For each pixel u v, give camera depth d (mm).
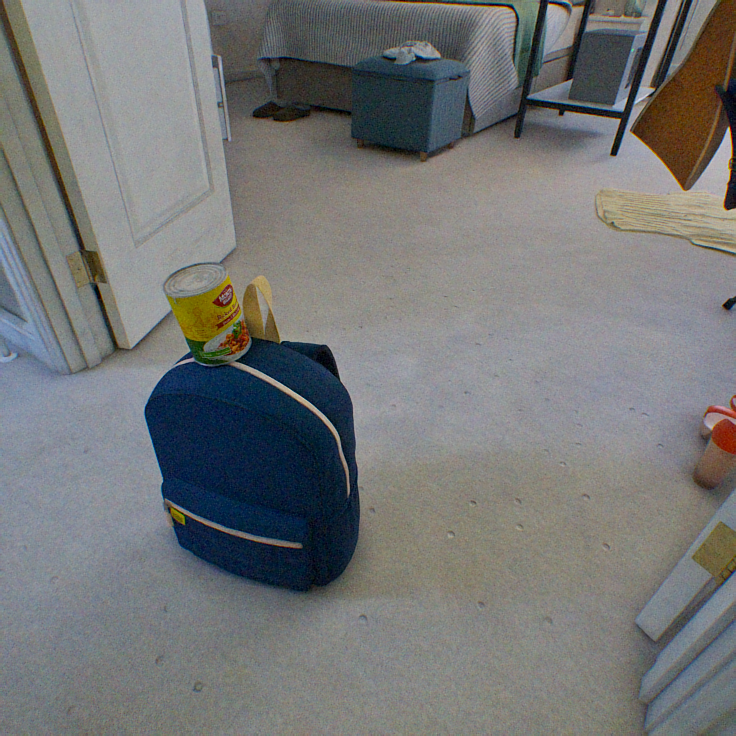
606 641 719
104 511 866
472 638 717
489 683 671
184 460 674
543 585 783
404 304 1441
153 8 1101
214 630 715
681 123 542
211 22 3889
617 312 1440
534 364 1233
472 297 1484
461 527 861
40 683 656
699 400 1143
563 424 1069
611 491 931
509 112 3249
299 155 2588
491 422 1067
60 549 808
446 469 962
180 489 698
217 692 654
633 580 793
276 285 1508
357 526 767
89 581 767
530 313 1422
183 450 661
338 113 3395
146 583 767
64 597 746
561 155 2728
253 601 750
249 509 672
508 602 760
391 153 2665
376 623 729
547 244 1799
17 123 885
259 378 600
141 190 1161
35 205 946
